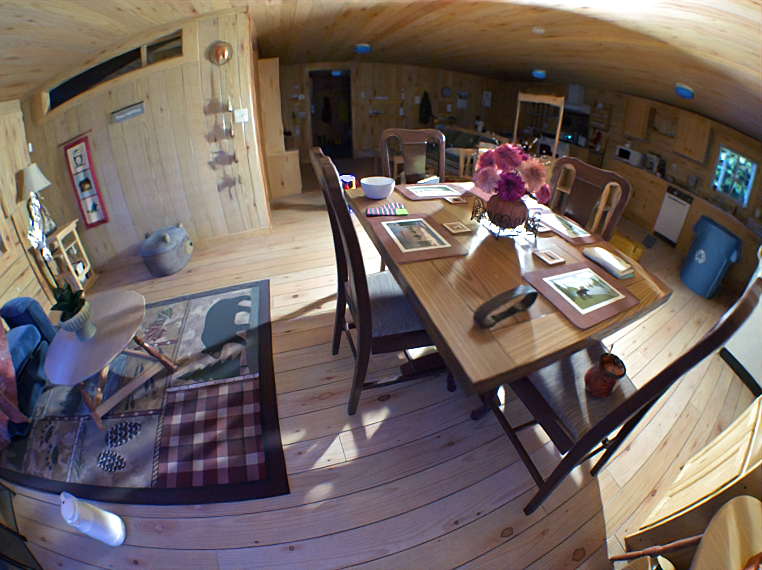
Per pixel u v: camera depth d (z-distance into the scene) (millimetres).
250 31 1677
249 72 1818
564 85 4239
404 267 726
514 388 839
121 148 1662
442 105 5842
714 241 1583
